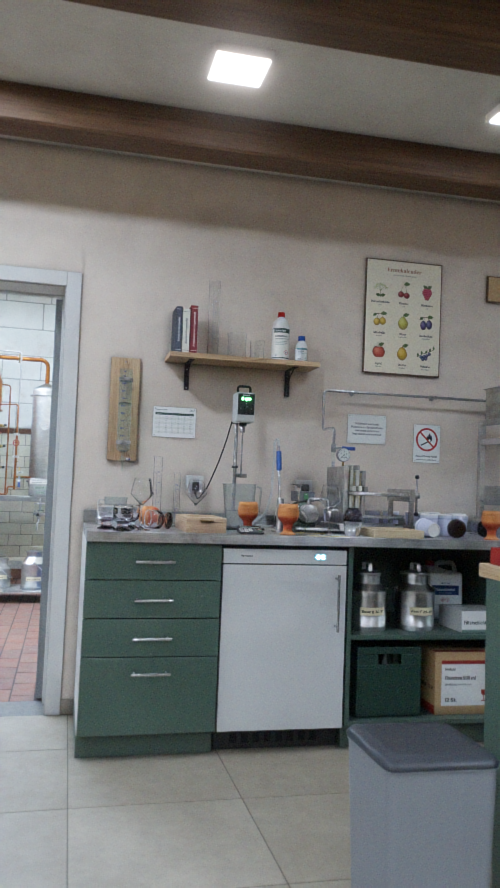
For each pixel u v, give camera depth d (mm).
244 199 4045
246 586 3303
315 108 3362
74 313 3812
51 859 2332
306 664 3349
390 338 4184
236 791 2883
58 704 3724
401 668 3494
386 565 4133
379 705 3466
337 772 3115
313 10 2449
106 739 3196
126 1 2420
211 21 2503
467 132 3536
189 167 3985
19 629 5768
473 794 1852
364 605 3510
